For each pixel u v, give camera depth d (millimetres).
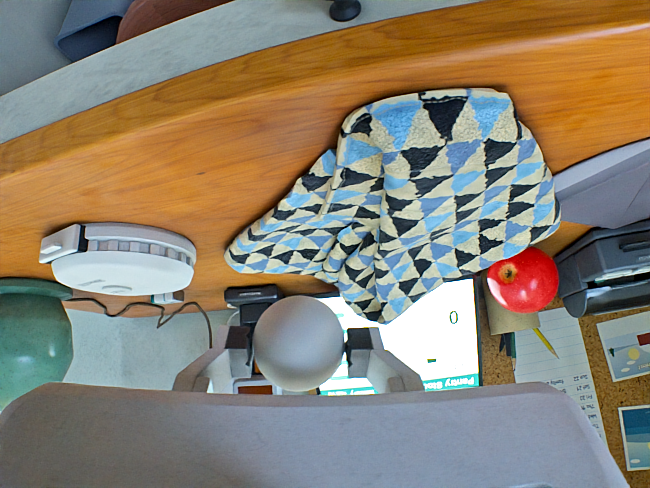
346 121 172
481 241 279
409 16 148
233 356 150
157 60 224
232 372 155
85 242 257
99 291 312
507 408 112
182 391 118
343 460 97
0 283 382
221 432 103
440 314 494
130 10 405
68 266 259
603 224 347
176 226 288
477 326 489
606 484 86
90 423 101
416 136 162
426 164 177
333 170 207
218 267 419
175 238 297
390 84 153
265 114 166
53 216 244
